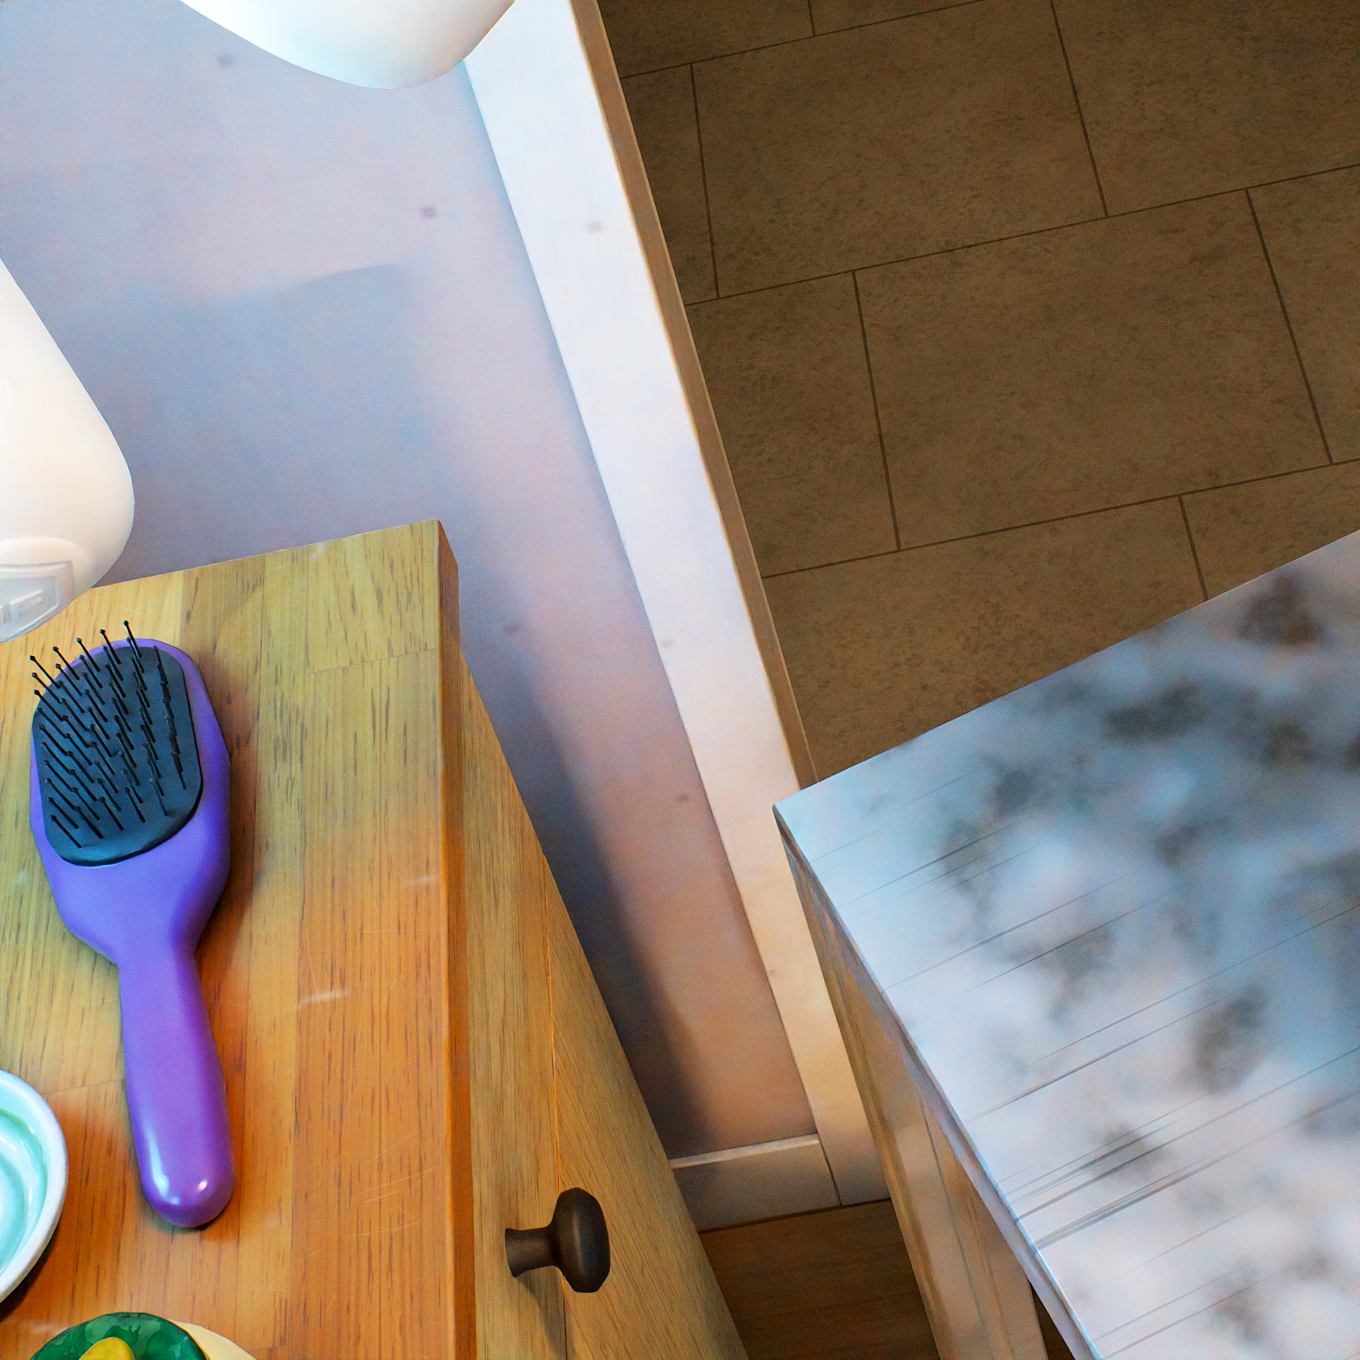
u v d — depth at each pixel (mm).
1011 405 2121
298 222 1170
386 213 1170
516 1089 1006
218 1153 849
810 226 2296
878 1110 1153
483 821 1041
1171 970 974
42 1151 861
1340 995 955
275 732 975
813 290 2246
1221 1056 949
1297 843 997
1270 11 2352
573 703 1392
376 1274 830
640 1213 1213
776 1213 1721
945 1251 1223
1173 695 1050
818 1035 1591
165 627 1019
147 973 895
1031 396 2122
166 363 1219
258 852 942
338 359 1224
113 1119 884
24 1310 846
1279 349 2102
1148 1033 960
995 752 1050
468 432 1260
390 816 940
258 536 1296
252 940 919
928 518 2064
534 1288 971
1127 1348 889
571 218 1169
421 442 1262
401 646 989
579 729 1406
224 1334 827
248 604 1018
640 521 1295
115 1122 883
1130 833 1014
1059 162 2284
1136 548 2005
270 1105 876
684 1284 1293
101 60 1107
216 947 920
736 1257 1712
